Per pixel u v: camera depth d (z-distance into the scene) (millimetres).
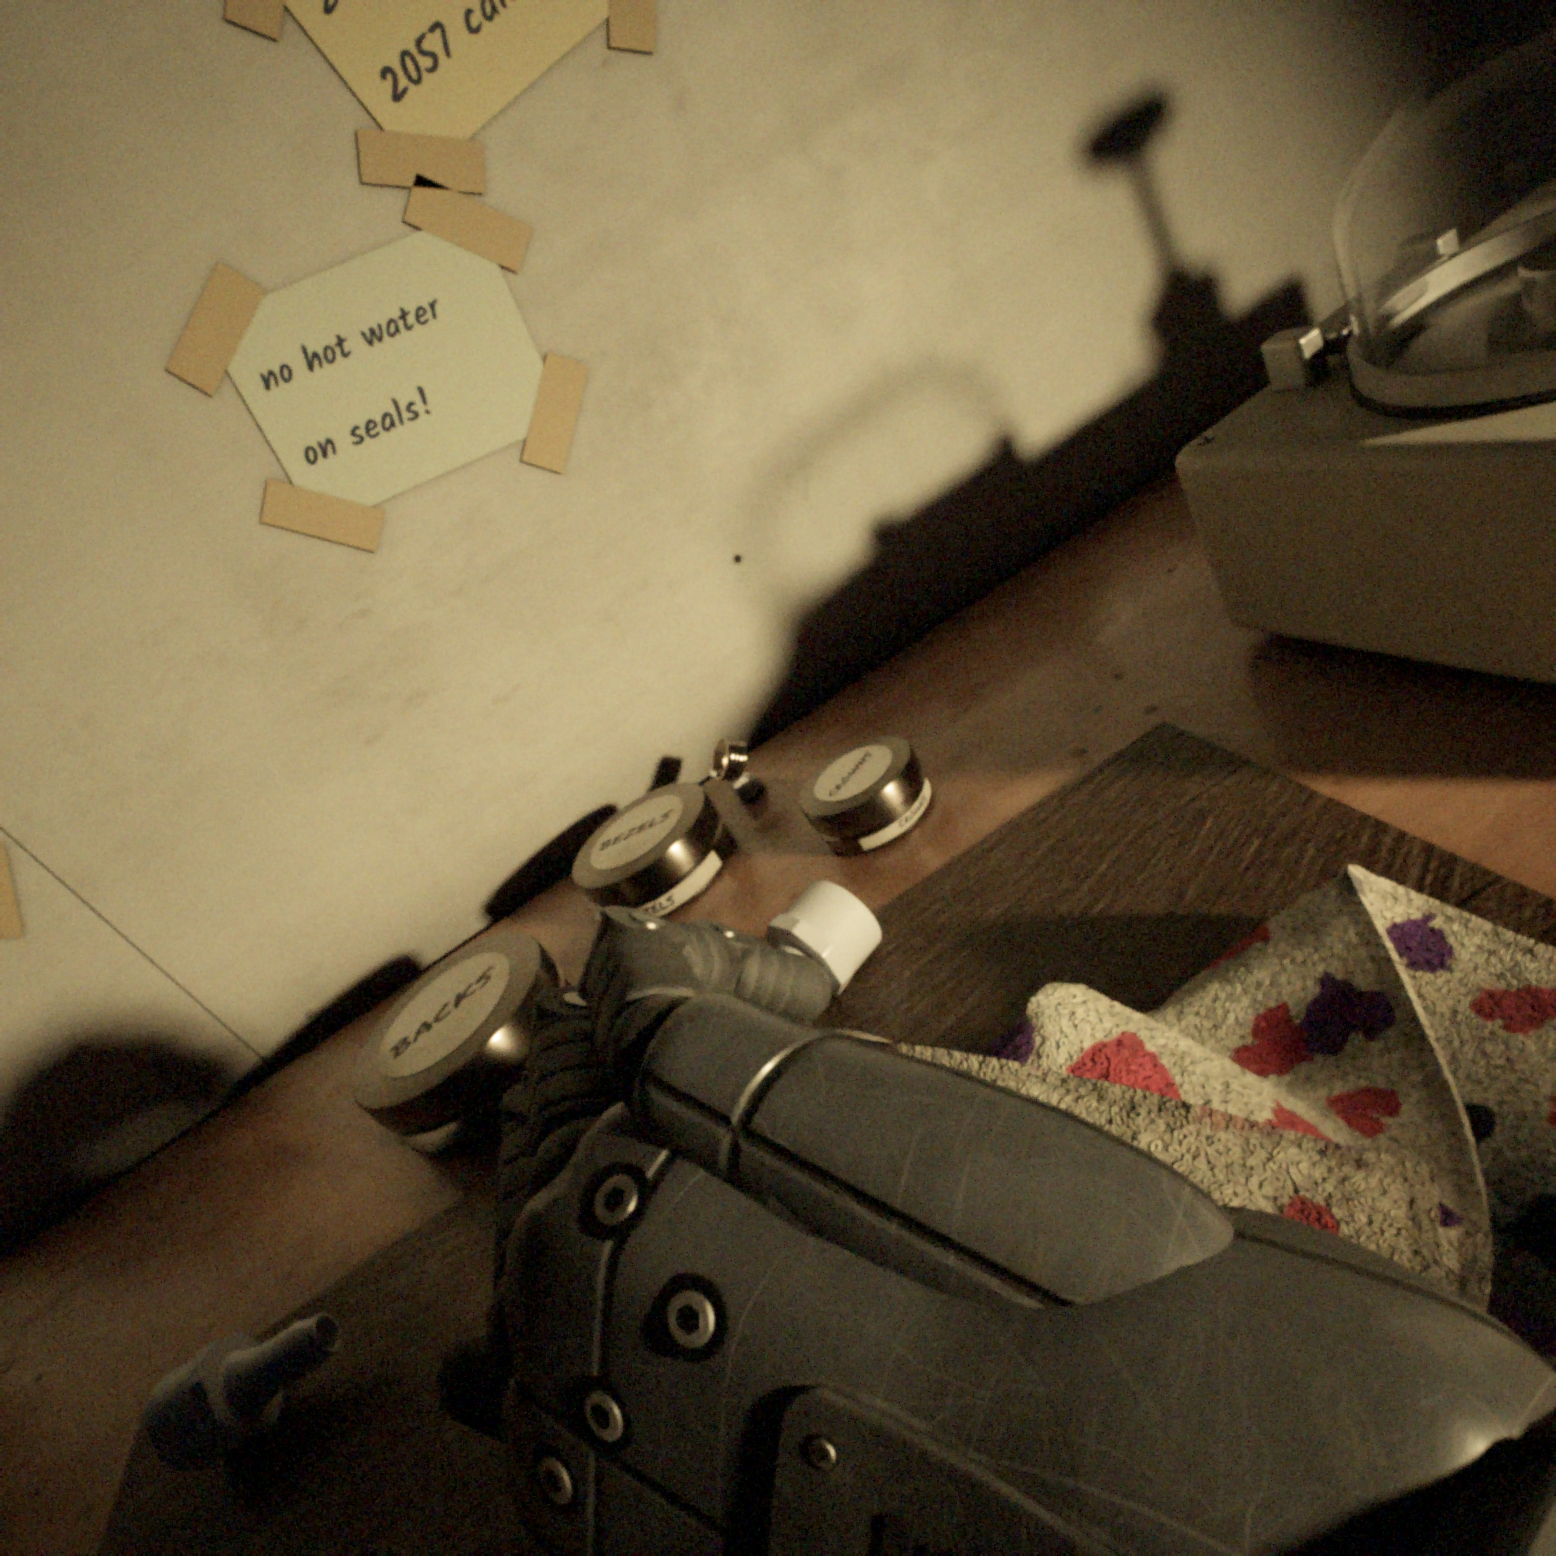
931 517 487
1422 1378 75
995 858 325
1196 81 445
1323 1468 73
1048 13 418
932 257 442
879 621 500
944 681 446
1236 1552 72
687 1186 105
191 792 440
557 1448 112
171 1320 364
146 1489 296
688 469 448
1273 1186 157
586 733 480
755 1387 95
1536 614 240
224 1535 265
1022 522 501
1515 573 238
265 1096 474
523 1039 351
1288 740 298
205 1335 345
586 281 409
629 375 427
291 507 408
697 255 416
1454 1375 75
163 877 450
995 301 457
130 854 443
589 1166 112
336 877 472
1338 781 274
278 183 368
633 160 397
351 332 391
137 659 415
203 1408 272
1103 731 352
